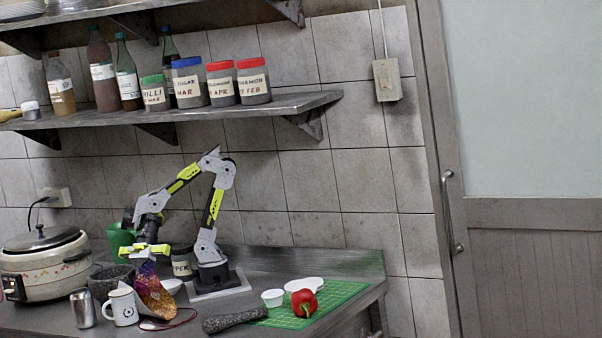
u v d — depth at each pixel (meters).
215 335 2.636
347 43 2.749
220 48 3.015
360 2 2.689
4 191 3.828
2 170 3.799
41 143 3.488
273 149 3.003
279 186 3.028
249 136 3.043
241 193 3.126
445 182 2.637
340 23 2.744
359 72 2.752
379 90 2.693
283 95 2.873
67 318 2.987
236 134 3.071
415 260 2.814
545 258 2.594
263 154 3.031
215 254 2.987
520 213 2.587
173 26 3.100
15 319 3.061
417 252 2.803
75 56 3.394
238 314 2.664
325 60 2.806
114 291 2.862
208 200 2.954
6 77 3.635
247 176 3.092
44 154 3.630
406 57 2.653
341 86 2.799
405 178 2.759
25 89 3.592
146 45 3.188
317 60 2.822
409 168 2.742
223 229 3.213
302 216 3.008
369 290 2.789
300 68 2.864
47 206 3.647
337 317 2.644
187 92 2.906
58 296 3.141
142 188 3.379
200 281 3.051
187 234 3.315
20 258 3.107
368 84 2.745
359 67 2.747
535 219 2.567
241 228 3.166
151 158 3.316
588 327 2.577
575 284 2.565
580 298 2.568
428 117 2.660
